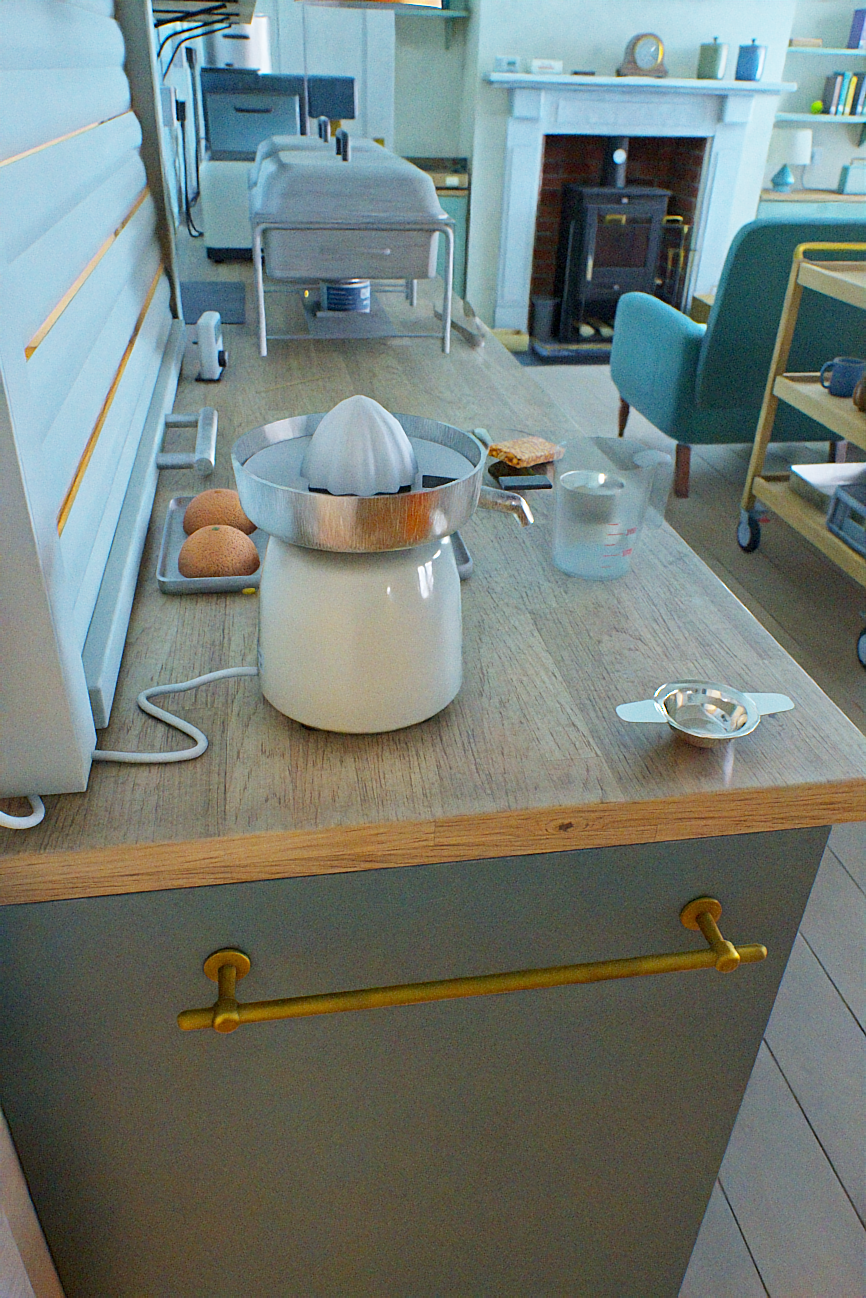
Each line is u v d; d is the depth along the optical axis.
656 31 4.710
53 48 0.837
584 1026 0.725
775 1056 1.495
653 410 3.484
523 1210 0.849
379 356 1.533
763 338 3.158
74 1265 0.777
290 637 0.624
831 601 2.817
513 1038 0.718
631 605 0.836
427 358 1.531
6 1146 0.674
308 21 3.557
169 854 0.571
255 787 0.610
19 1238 0.691
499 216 5.033
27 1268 0.706
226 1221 0.781
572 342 5.404
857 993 1.603
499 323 5.274
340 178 1.407
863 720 2.293
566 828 0.614
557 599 0.841
